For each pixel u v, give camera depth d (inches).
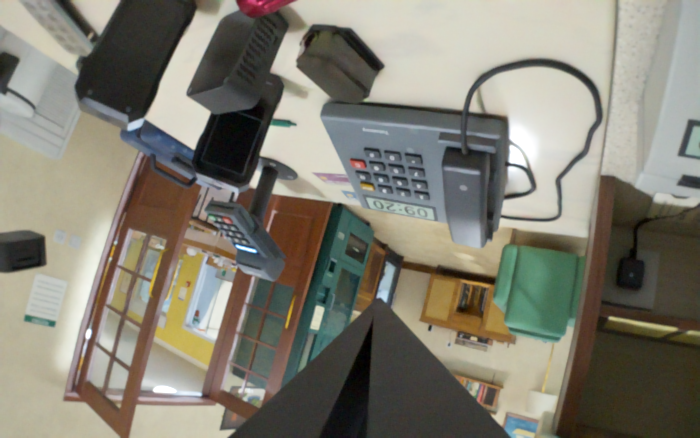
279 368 134.49
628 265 19.81
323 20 12.92
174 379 234.50
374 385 2.42
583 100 12.63
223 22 13.64
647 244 20.71
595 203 19.48
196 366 290.07
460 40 12.01
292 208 152.51
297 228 148.93
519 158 18.13
